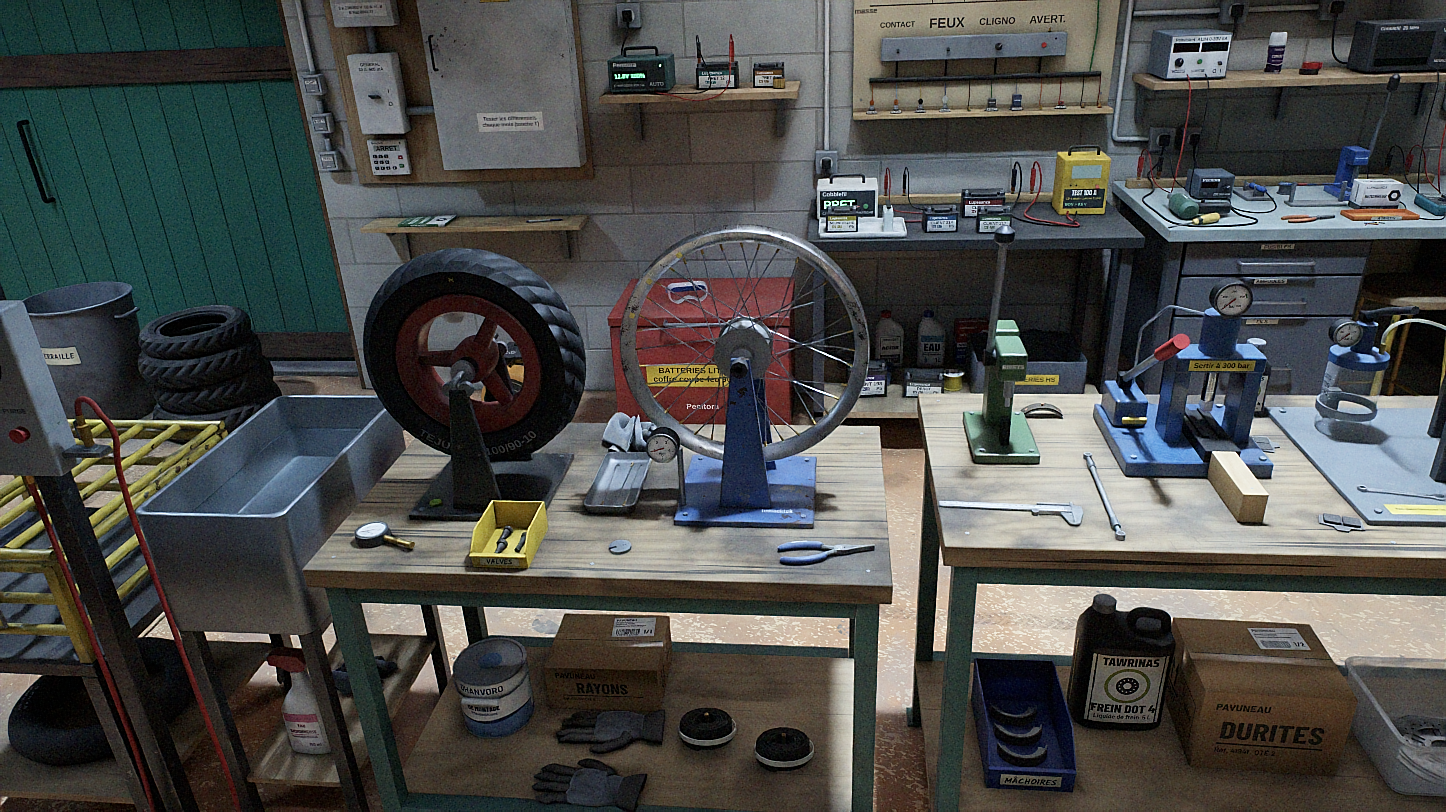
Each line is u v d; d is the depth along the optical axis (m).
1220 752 1.979
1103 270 3.896
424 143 3.947
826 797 1.973
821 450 2.053
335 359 4.733
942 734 1.762
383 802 1.995
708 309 3.676
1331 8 3.365
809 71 3.688
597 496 1.911
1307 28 3.449
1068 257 3.889
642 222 4.012
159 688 2.421
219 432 2.305
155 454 3.972
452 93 3.741
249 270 4.575
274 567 1.809
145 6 4.097
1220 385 3.334
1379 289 3.286
